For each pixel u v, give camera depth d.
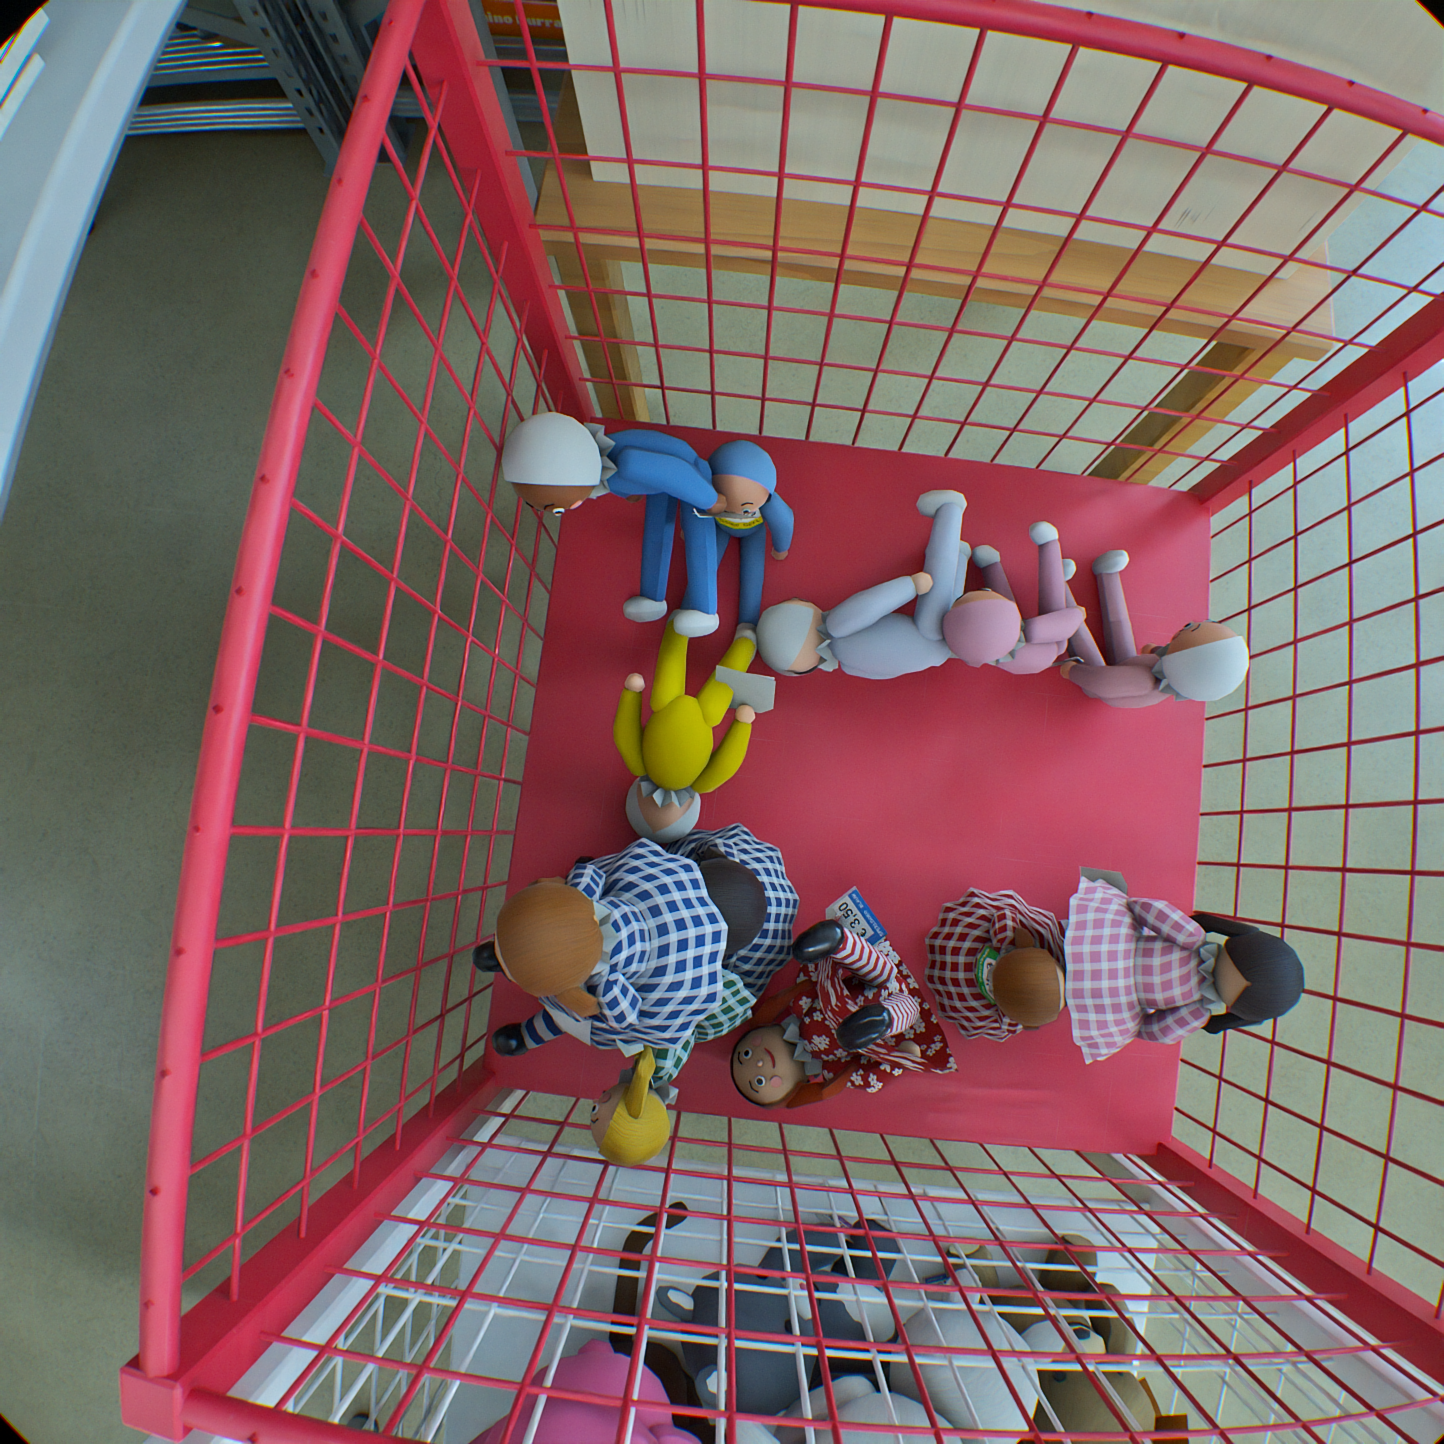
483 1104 0.631
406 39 0.310
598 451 0.527
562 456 0.505
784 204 0.588
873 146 0.529
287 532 1.024
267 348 1.054
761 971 0.639
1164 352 1.057
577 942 0.415
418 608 1.013
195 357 1.054
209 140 1.096
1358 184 0.361
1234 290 0.583
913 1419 0.419
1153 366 1.054
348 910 0.971
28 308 0.280
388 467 1.034
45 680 1.002
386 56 0.305
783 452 0.723
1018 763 0.692
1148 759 0.693
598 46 0.471
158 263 1.071
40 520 1.027
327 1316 0.368
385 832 0.422
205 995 0.269
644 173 0.578
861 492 0.719
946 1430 0.300
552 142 0.417
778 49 0.462
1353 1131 0.941
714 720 0.591
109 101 0.292
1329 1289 0.432
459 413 1.043
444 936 0.968
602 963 0.453
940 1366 0.447
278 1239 0.358
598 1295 0.641
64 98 0.281
